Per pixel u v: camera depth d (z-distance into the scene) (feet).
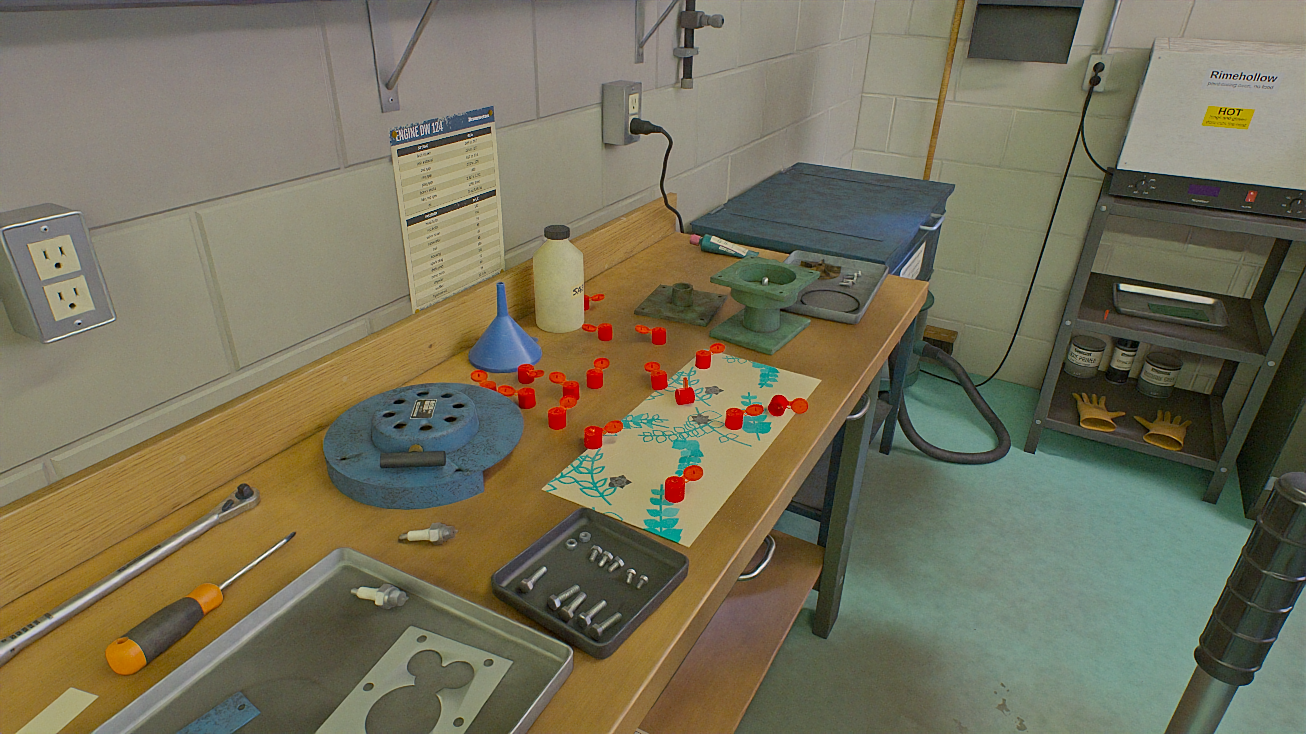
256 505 2.996
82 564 2.713
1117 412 8.576
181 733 2.130
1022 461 8.623
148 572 2.683
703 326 4.517
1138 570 7.146
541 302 4.340
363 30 3.232
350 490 3.031
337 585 2.630
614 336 4.376
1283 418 7.455
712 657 5.225
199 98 2.731
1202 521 7.794
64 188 2.449
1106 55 8.204
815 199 6.833
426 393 3.447
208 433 3.000
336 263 3.401
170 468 2.904
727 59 6.221
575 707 2.242
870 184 7.313
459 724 2.176
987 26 8.555
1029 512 7.838
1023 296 9.694
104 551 2.770
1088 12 8.274
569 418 3.605
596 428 3.386
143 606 2.549
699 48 5.772
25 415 2.515
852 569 7.046
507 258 4.419
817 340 4.392
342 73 3.195
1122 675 6.105
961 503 7.936
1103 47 8.267
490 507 3.023
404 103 3.508
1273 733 5.706
